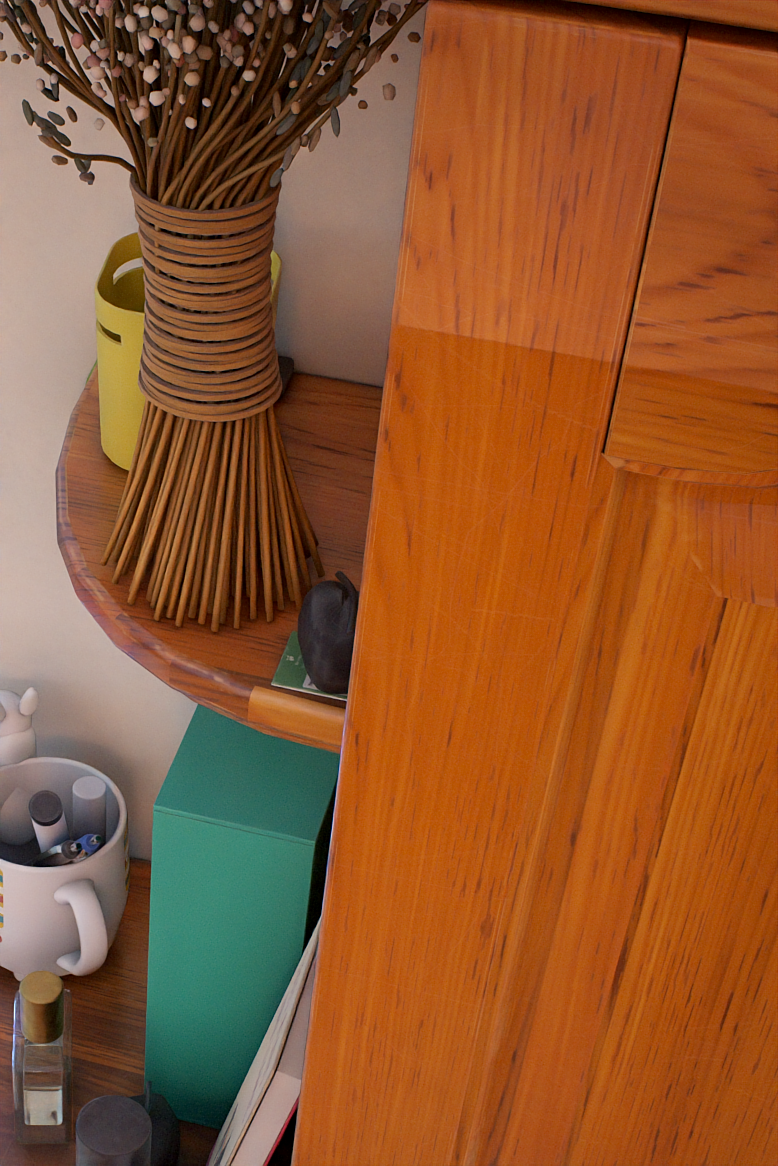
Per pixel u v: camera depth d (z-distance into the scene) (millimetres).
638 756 609
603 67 467
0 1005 1106
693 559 556
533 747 613
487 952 678
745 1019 666
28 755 1102
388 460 559
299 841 887
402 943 688
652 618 576
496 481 553
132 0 650
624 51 463
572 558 563
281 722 769
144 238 737
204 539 784
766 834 610
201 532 784
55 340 966
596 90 471
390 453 558
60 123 658
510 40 469
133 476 811
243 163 703
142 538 812
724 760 596
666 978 664
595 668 597
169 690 1096
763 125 465
